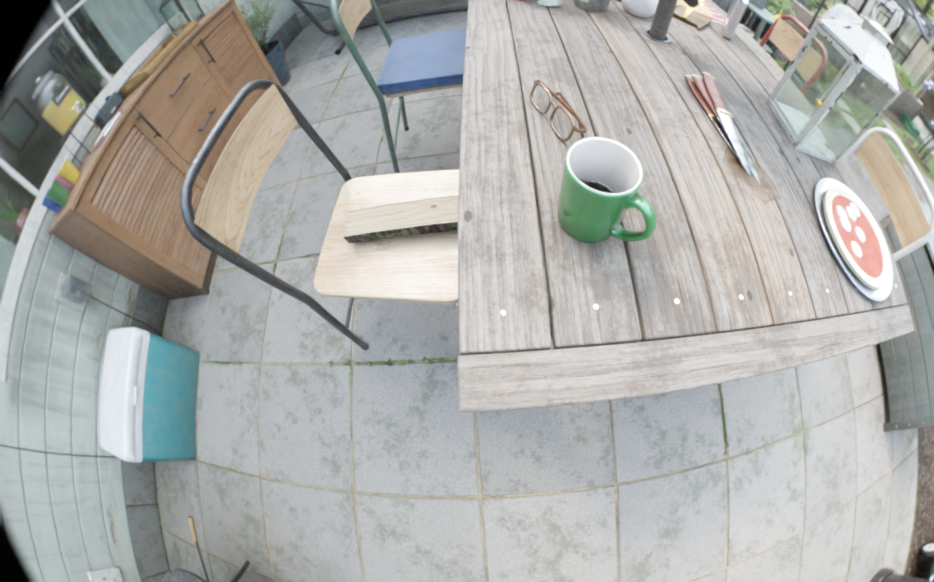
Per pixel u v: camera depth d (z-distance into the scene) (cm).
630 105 45.6
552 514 91.3
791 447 93.1
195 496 86.8
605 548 86.8
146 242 75.4
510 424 100.9
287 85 167.9
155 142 70.6
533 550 87.5
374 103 150.9
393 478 95.2
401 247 69.6
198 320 112.8
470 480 95.3
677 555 84.1
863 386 97.9
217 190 39.3
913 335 75.8
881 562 62.7
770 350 32.8
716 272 36.0
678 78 49.3
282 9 166.6
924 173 164.7
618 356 33.1
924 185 34.3
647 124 44.1
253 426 99.0
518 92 46.3
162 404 80.2
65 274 48.0
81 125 40.1
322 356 107.9
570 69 48.8
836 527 77.9
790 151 44.3
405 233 67.4
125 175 59.2
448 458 97.5
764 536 82.5
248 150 45.4
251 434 97.9
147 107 60.3
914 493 71.8
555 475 95.5
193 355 103.0
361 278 67.4
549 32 53.9
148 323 101.6
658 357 33.0
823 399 98.0
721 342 33.3
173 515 81.7
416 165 133.9
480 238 37.6
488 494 93.8
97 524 39.8
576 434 99.5
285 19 176.2
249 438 97.4
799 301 34.7
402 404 103.0
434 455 97.8
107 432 56.5
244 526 85.3
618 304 34.9
